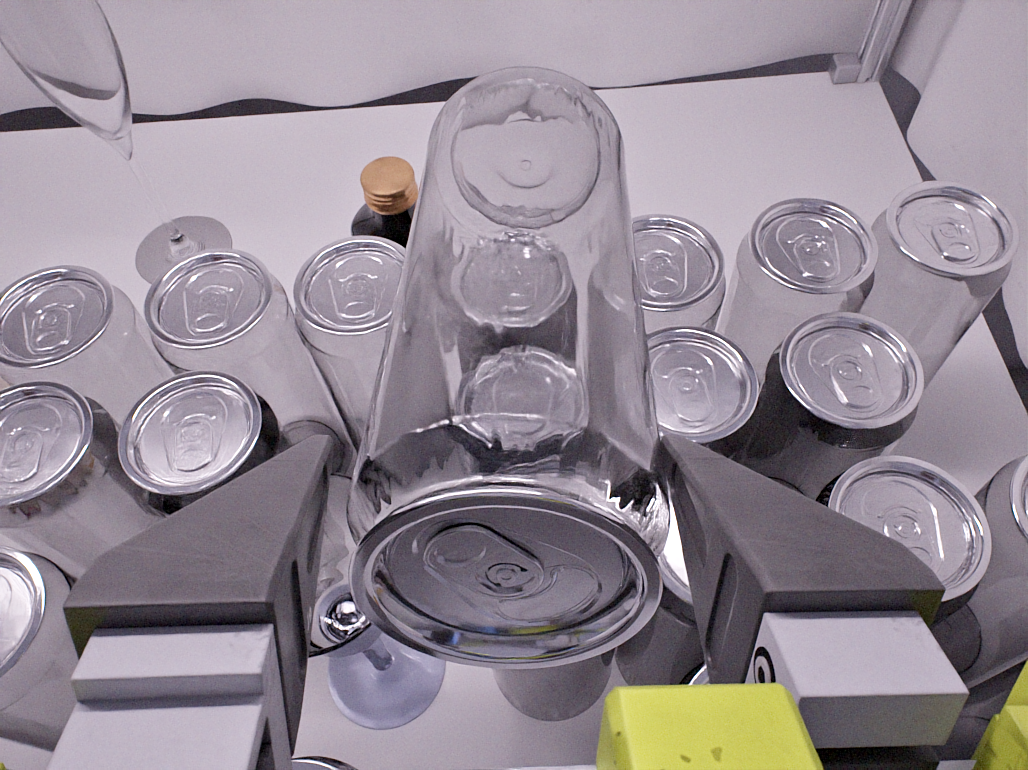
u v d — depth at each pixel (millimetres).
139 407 362
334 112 715
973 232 404
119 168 687
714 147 677
